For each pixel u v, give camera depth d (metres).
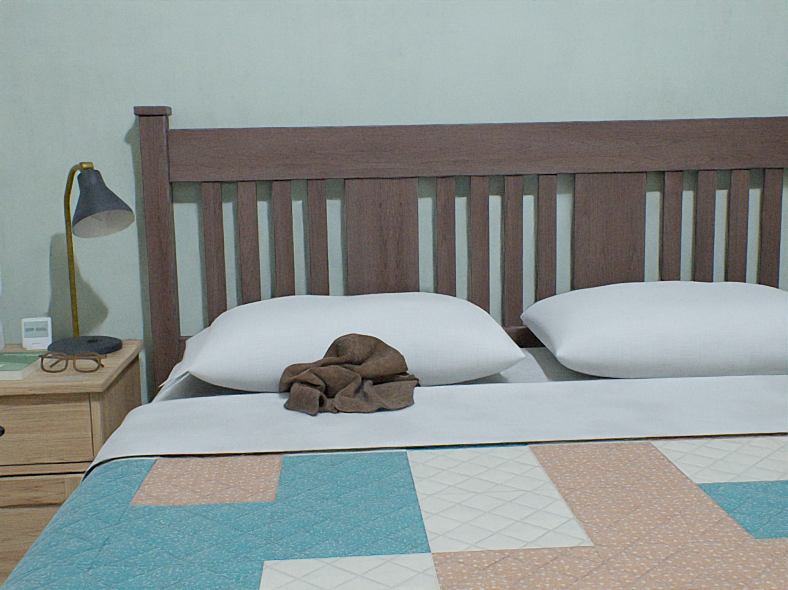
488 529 1.180
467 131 2.239
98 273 2.291
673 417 1.614
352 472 1.396
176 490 1.337
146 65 2.229
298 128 2.212
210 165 2.211
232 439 1.540
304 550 1.130
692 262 2.384
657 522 1.193
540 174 2.273
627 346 1.852
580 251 2.306
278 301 2.045
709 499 1.267
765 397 1.727
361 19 2.246
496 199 2.329
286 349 1.804
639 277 2.325
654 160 2.278
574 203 2.295
